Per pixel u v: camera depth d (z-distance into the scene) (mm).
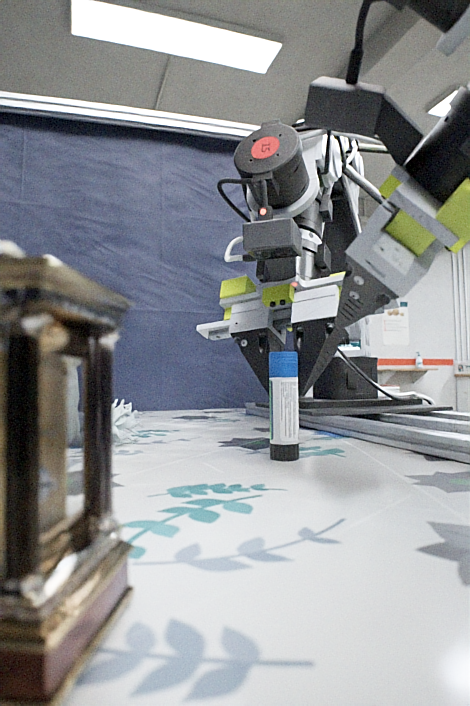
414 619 131
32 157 962
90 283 116
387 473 334
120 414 500
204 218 1069
